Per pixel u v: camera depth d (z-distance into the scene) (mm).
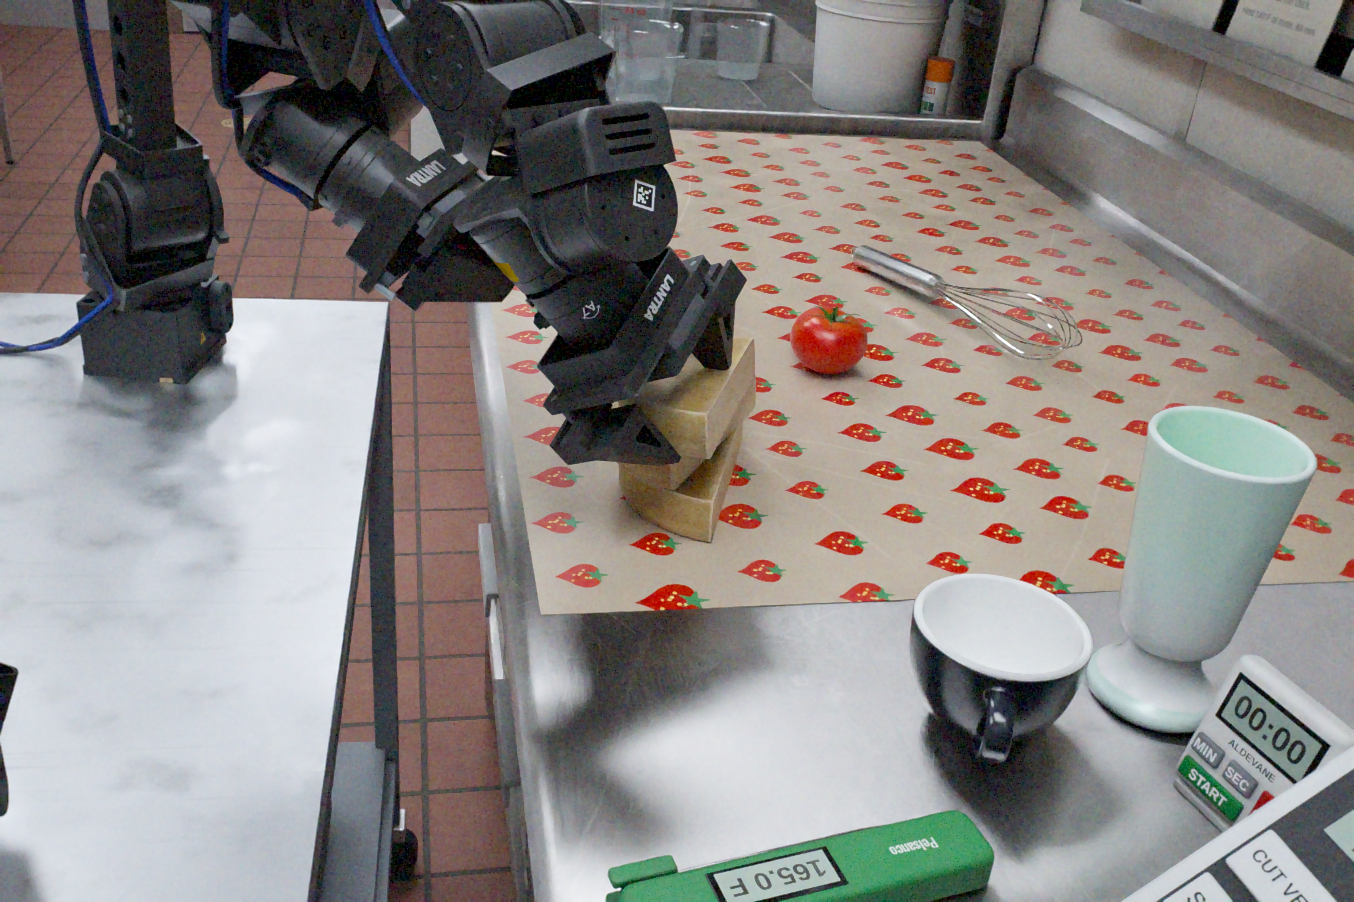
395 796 1528
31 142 4270
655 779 580
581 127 590
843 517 800
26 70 5094
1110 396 1000
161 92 998
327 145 745
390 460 1364
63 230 3582
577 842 542
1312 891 386
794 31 2338
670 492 753
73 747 709
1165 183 1354
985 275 1226
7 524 895
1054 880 547
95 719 730
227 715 743
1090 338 1105
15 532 887
